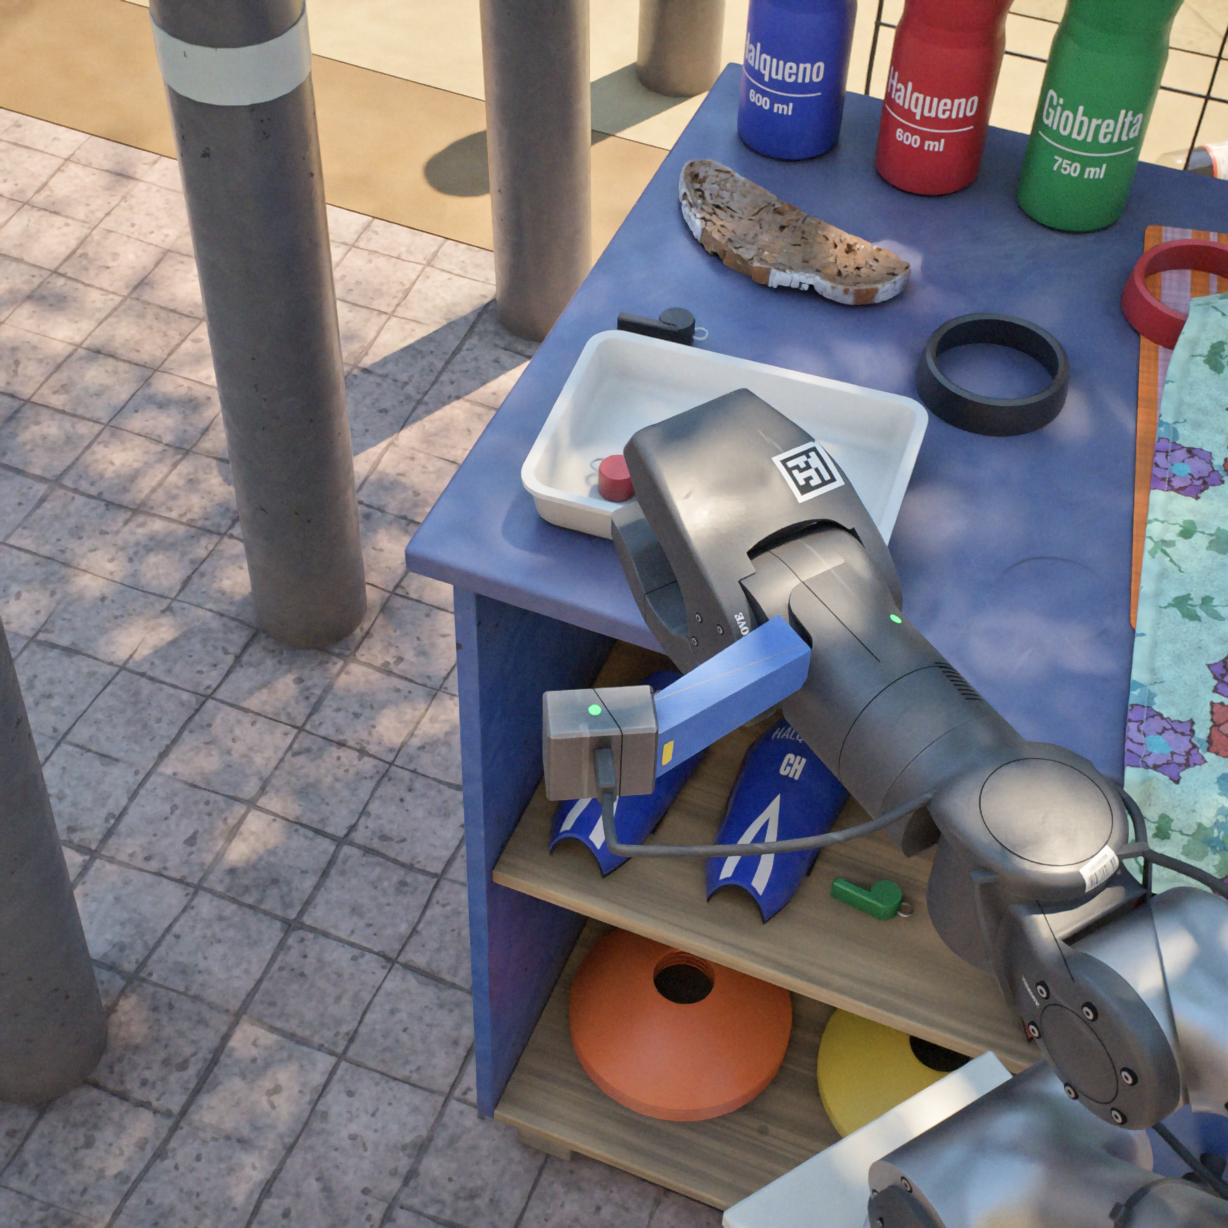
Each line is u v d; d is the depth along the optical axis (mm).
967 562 1101
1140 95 1226
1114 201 1288
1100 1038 673
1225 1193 810
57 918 1565
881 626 778
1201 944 680
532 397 1183
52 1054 1669
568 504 1078
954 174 1312
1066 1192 792
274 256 1680
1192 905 695
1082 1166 797
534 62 2106
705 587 791
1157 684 1039
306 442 1849
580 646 1409
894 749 747
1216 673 1045
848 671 767
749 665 756
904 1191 834
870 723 755
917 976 1319
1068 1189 792
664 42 2704
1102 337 1234
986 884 710
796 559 800
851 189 1330
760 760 1396
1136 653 1053
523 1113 1615
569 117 2173
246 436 1845
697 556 790
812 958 1326
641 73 2770
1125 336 1235
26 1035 1634
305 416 1824
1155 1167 1254
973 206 1321
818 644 776
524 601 1087
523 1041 1645
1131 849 706
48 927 1559
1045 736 1020
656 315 1237
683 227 1298
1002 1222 813
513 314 2387
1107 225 1302
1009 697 1036
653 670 1492
